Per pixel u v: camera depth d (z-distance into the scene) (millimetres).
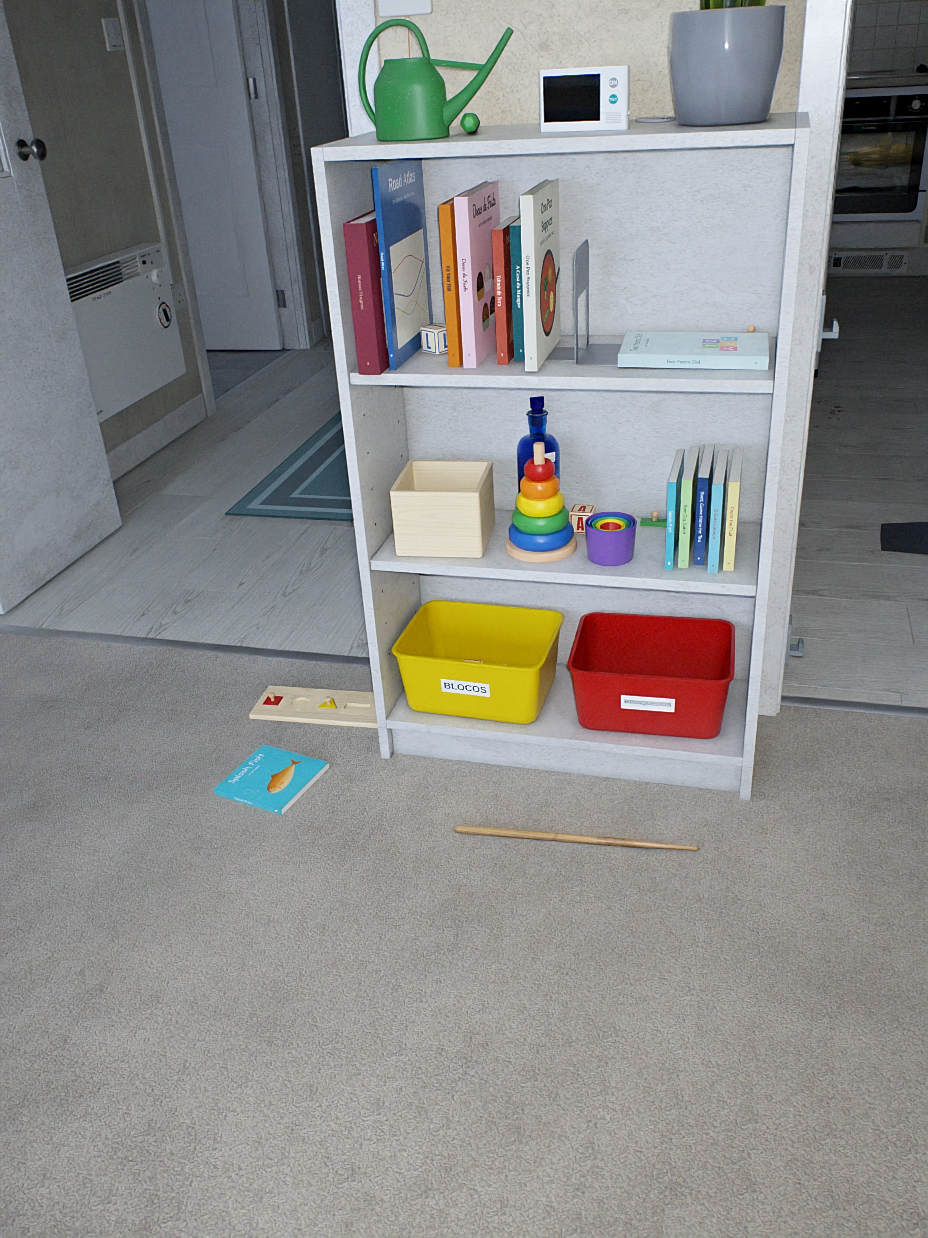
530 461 1743
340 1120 1331
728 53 1362
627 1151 1272
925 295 4975
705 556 1744
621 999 1472
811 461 3207
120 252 3263
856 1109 1303
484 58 1640
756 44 1360
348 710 2132
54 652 2435
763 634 1673
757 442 1784
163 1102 1369
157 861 1781
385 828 1822
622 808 1832
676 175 1621
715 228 1642
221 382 4358
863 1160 1245
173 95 4320
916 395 3696
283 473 3362
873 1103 1309
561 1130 1302
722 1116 1306
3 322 2518
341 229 1579
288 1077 1391
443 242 1559
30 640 2493
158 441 3634
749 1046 1392
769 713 2044
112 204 3295
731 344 1593
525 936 1585
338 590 2629
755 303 1680
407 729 1951
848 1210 1194
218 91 4273
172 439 3719
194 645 2420
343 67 1723
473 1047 1416
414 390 1900
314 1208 1232
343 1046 1430
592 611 2020
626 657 2015
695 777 1860
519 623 2041
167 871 1757
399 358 1660
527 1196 1230
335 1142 1305
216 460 3524
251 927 1634
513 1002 1478
